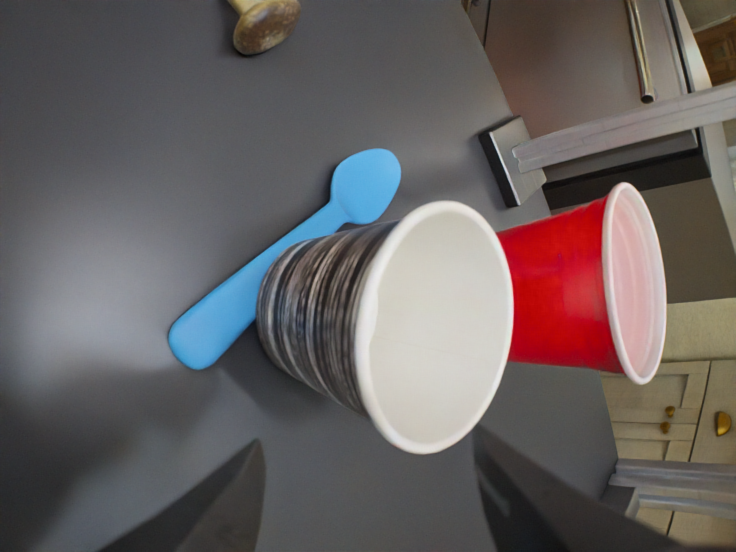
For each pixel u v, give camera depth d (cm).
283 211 21.6
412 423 17.5
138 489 15.6
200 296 18.5
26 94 14.1
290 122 22.3
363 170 24.5
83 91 15.7
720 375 122.8
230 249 19.6
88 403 14.9
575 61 67.2
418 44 29.9
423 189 28.3
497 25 88.1
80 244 15.4
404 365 21.2
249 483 9.6
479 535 28.6
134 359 16.4
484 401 18.0
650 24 57.3
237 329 18.7
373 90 26.4
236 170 20.2
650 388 138.5
